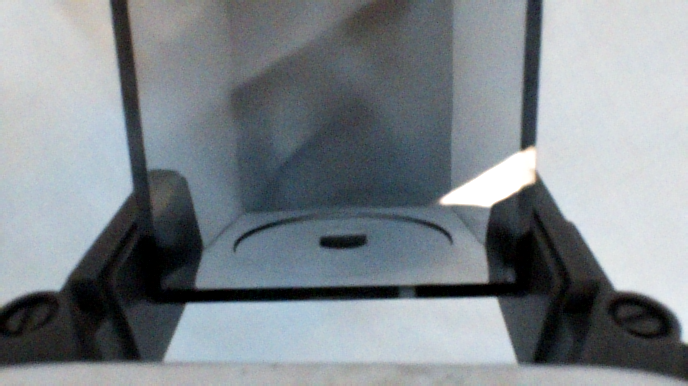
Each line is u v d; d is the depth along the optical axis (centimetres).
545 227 9.3
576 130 16.4
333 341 18.1
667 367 6.9
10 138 16.7
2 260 17.7
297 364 5.3
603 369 5.2
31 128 16.7
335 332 18.0
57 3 15.8
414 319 17.9
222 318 18.0
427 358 18.2
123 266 8.8
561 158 16.6
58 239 17.5
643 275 17.4
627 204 16.9
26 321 8.0
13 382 5.1
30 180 17.0
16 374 5.2
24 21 15.9
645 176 16.6
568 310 8.5
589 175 16.7
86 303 8.6
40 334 7.6
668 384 5.0
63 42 16.0
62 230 17.4
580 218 17.0
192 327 18.1
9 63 16.2
